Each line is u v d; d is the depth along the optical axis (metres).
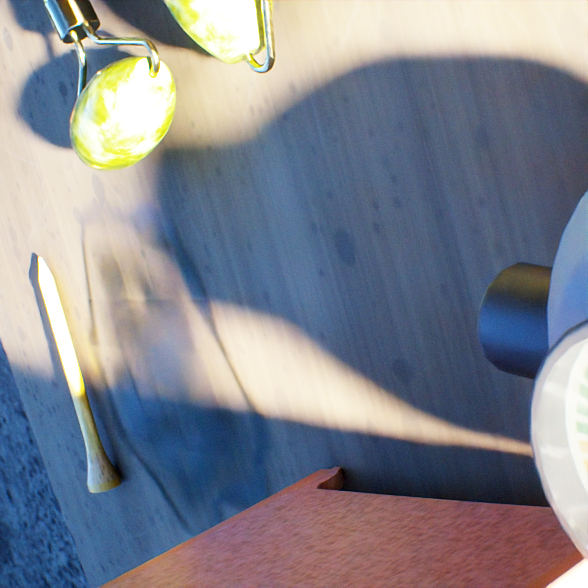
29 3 0.351
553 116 0.211
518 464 0.251
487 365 0.248
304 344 0.298
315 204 0.275
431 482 0.277
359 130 0.254
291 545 0.258
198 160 0.307
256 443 0.334
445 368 0.259
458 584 0.208
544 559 0.205
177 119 0.308
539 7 0.204
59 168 0.372
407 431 0.278
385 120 0.246
